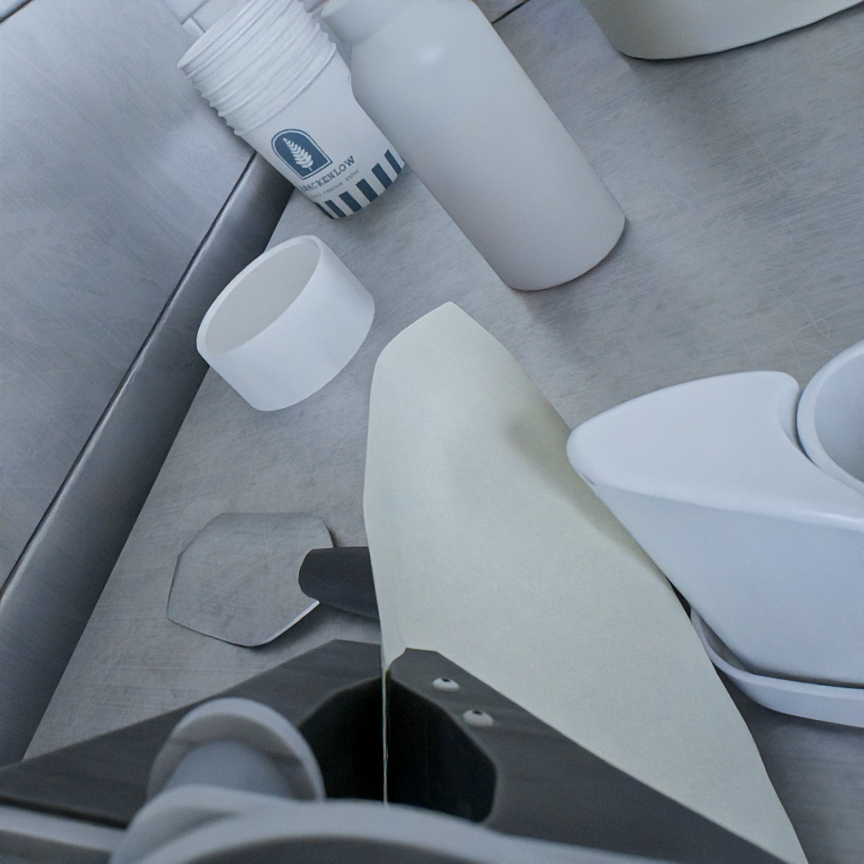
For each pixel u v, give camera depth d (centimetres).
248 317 42.4
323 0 71.2
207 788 5.4
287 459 37.3
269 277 44.6
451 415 18.9
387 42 28.6
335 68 50.8
